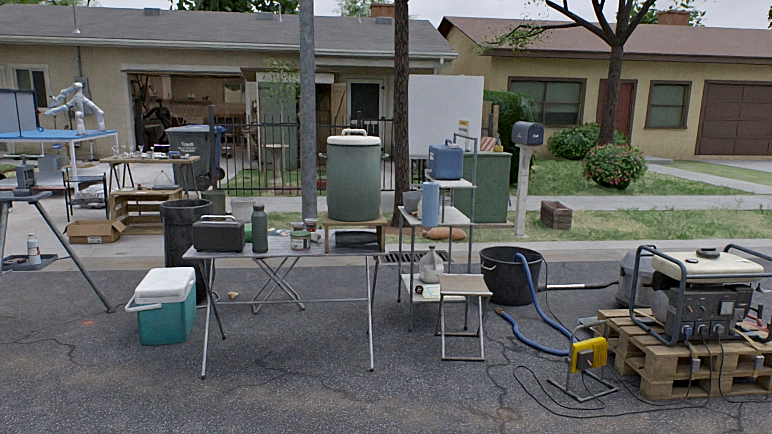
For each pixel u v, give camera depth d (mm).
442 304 3292
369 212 2815
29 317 3642
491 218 6576
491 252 4348
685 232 6492
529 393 2791
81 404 2624
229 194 8514
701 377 2763
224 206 6498
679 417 2613
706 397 2795
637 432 2485
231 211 6936
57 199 7754
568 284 4533
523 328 3620
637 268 3060
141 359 3088
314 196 5752
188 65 12710
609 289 4428
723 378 2781
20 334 3380
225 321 3640
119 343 3283
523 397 2765
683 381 2958
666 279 2970
